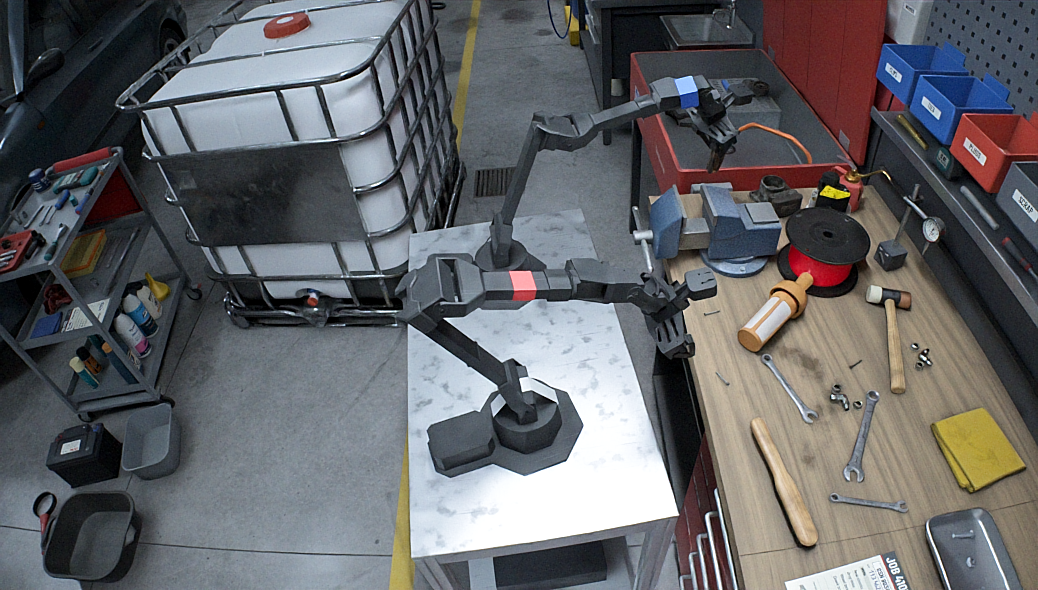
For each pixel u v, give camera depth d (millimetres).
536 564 1556
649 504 1022
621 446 1114
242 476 2095
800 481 992
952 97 1099
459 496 1068
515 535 1004
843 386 1124
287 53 2048
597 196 3138
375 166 2060
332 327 2622
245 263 2356
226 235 2231
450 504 1057
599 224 2970
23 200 2098
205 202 2116
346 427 2231
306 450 2166
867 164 1652
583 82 4134
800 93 2074
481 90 4176
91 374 2217
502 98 4052
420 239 1614
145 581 1790
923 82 1060
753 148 2098
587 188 3197
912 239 1404
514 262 1391
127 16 3781
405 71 2275
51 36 3475
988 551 823
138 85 2013
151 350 2390
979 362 1117
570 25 4647
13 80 2649
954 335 1177
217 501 2021
